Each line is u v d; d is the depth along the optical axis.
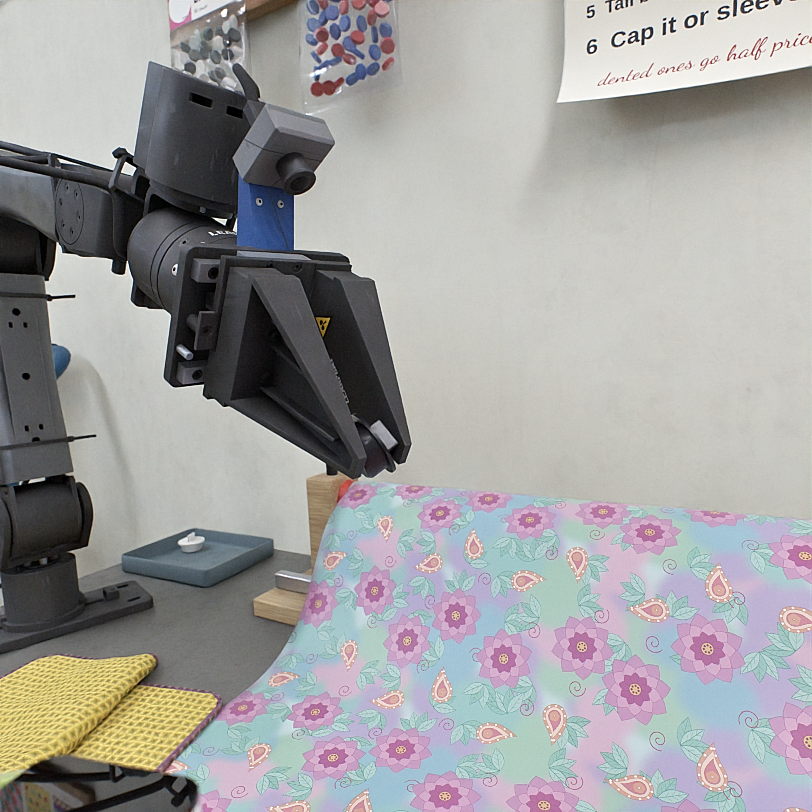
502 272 0.592
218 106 0.298
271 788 0.352
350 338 0.294
